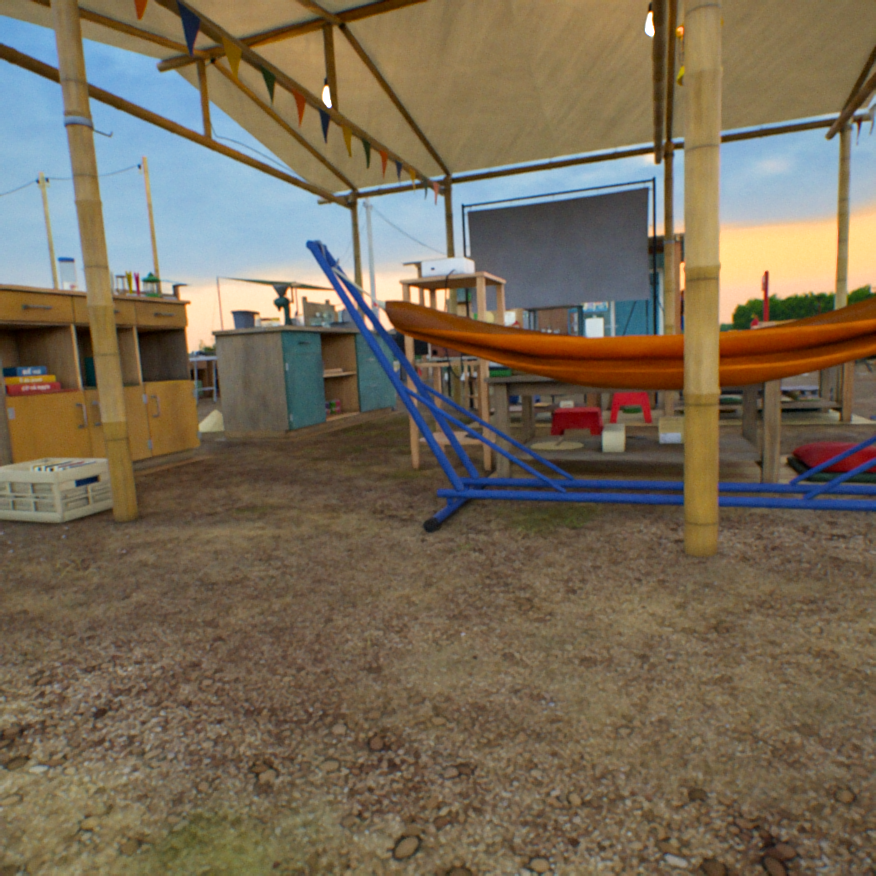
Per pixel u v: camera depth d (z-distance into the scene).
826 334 1.764
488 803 0.788
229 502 2.607
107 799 0.832
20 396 2.826
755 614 1.287
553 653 1.168
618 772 0.833
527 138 5.506
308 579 1.636
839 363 1.766
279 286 4.536
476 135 5.444
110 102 3.674
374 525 2.130
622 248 5.726
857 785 0.784
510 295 6.146
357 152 5.764
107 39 3.982
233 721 1.000
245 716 1.013
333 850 0.725
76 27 2.151
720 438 2.867
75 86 2.157
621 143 5.568
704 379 1.583
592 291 5.873
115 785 0.859
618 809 0.766
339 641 1.266
